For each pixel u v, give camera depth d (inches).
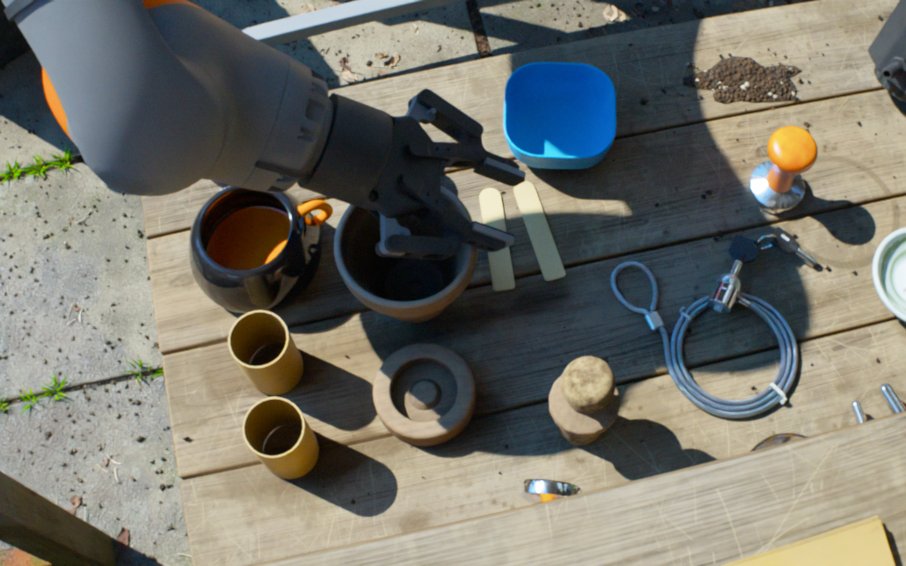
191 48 29.56
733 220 40.82
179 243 41.18
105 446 71.13
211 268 38.10
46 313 74.55
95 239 76.39
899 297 39.13
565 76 41.88
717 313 39.60
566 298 39.97
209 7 82.99
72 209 77.29
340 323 39.90
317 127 32.10
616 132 42.24
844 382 38.53
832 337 39.14
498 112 42.69
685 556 20.31
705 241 40.59
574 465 37.85
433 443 37.91
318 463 38.14
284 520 37.47
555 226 40.94
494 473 37.84
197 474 38.20
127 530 69.12
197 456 38.33
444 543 20.55
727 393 38.55
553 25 81.31
